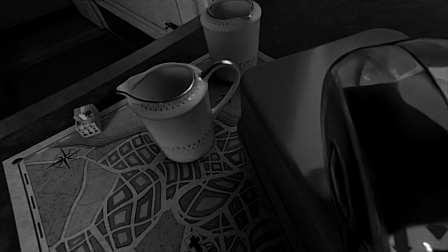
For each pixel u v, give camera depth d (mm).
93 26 1849
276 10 474
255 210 237
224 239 225
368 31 185
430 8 407
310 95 152
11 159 317
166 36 469
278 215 161
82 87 397
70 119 351
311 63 171
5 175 304
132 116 340
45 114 366
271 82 164
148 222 244
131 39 1544
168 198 256
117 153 302
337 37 395
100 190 273
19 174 301
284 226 155
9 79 1517
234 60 319
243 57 318
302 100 150
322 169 120
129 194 265
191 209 246
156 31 1219
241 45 303
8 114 1329
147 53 439
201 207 246
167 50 435
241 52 311
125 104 357
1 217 271
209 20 298
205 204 247
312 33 411
